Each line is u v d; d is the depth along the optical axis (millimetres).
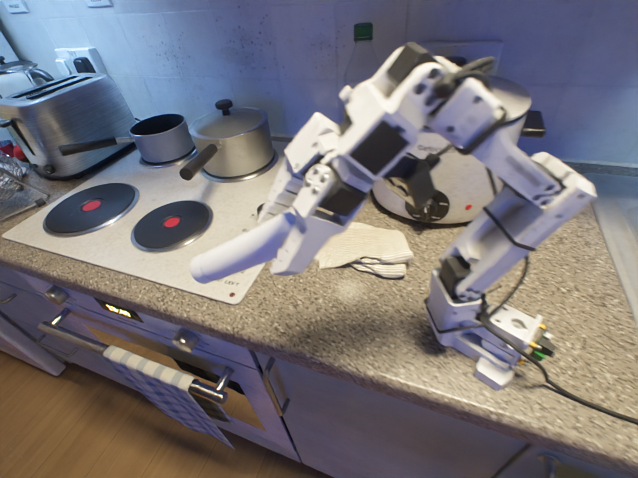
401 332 429
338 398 525
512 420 343
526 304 444
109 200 717
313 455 845
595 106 621
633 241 506
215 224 630
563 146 685
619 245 503
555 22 565
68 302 729
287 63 781
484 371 367
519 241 271
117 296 528
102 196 732
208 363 643
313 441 754
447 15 612
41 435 1238
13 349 1281
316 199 207
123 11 847
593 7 537
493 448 441
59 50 975
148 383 661
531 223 264
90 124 825
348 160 196
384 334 429
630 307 425
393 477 709
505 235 282
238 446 1150
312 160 226
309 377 511
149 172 815
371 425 551
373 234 553
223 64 843
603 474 382
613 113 618
